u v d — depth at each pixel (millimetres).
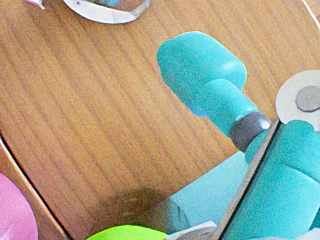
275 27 189
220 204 204
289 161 52
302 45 189
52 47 197
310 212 50
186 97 107
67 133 203
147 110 199
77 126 202
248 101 97
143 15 192
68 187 208
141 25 193
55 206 210
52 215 213
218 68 101
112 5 139
